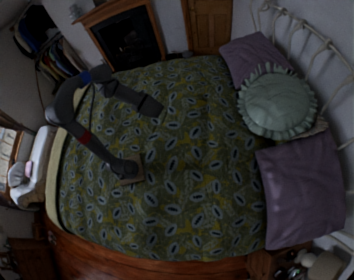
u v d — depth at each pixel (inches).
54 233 45.45
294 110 16.89
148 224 20.25
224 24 56.90
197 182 22.25
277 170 16.33
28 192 37.18
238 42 28.47
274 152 18.36
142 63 84.89
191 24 58.71
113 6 41.99
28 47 38.22
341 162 11.56
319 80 16.17
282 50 26.43
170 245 18.93
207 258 17.21
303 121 16.28
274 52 22.24
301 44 17.70
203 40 68.93
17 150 45.94
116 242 20.06
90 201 24.31
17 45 29.50
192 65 36.47
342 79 9.17
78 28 48.62
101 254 39.92
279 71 21.57
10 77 34.62
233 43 29.83
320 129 12.93
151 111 20.67
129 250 19.21
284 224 12.47
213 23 57.06
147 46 72.31
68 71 70.54
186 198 21.33
